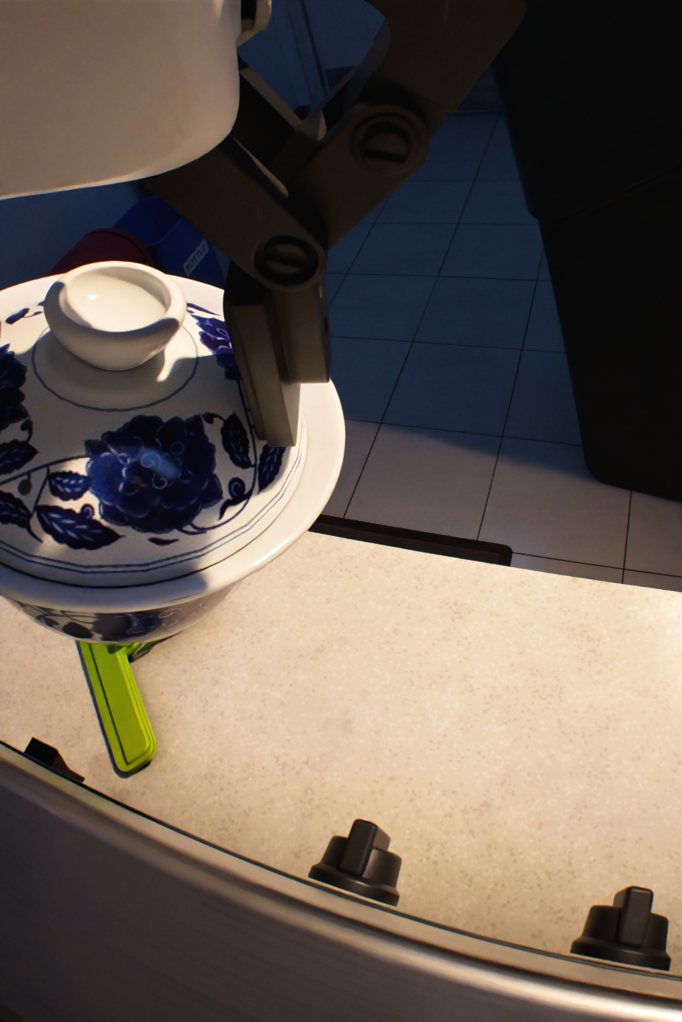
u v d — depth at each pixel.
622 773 0.256
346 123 0.084
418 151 0.086
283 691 0.320
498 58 0.805
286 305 0.110
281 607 0.354
